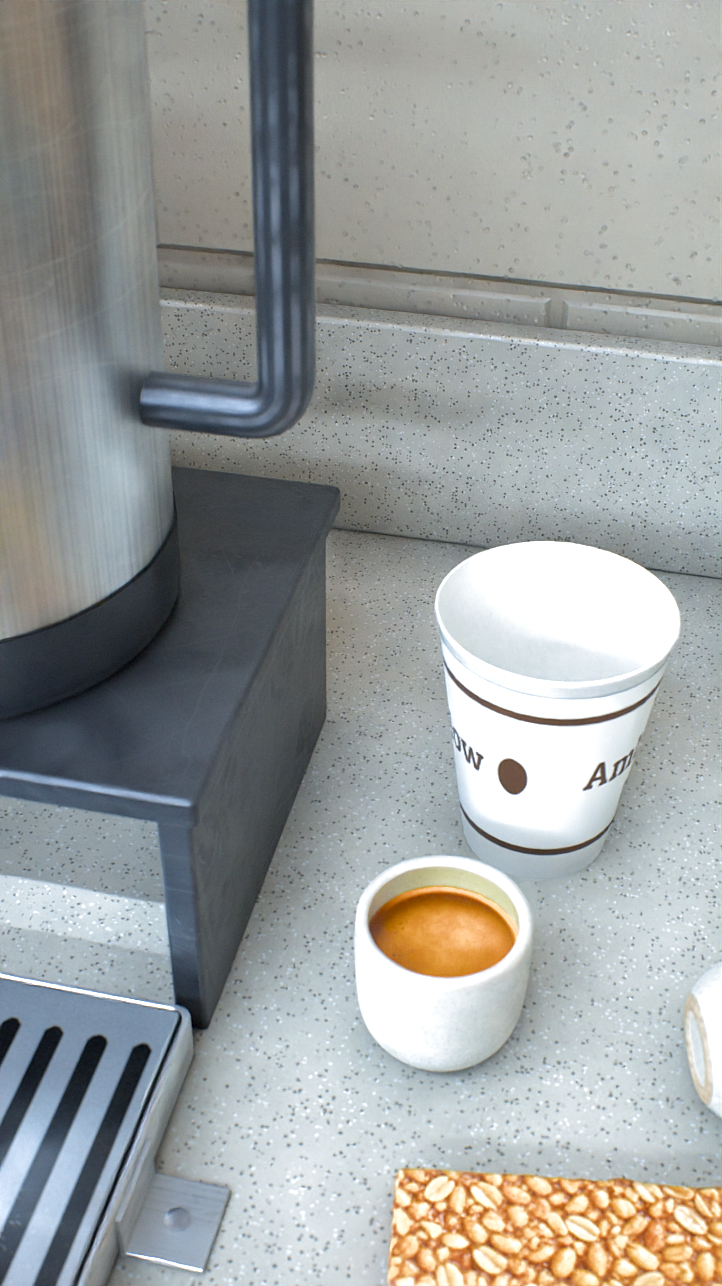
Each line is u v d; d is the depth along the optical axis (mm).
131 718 498
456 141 689
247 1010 547
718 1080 483
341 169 708
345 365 746
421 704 688
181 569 568
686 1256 455
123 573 496
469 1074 526
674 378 713
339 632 731
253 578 564
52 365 435
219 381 477
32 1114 481
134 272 454
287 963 565
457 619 586
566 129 675
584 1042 538
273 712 572
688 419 724
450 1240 458
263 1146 501
